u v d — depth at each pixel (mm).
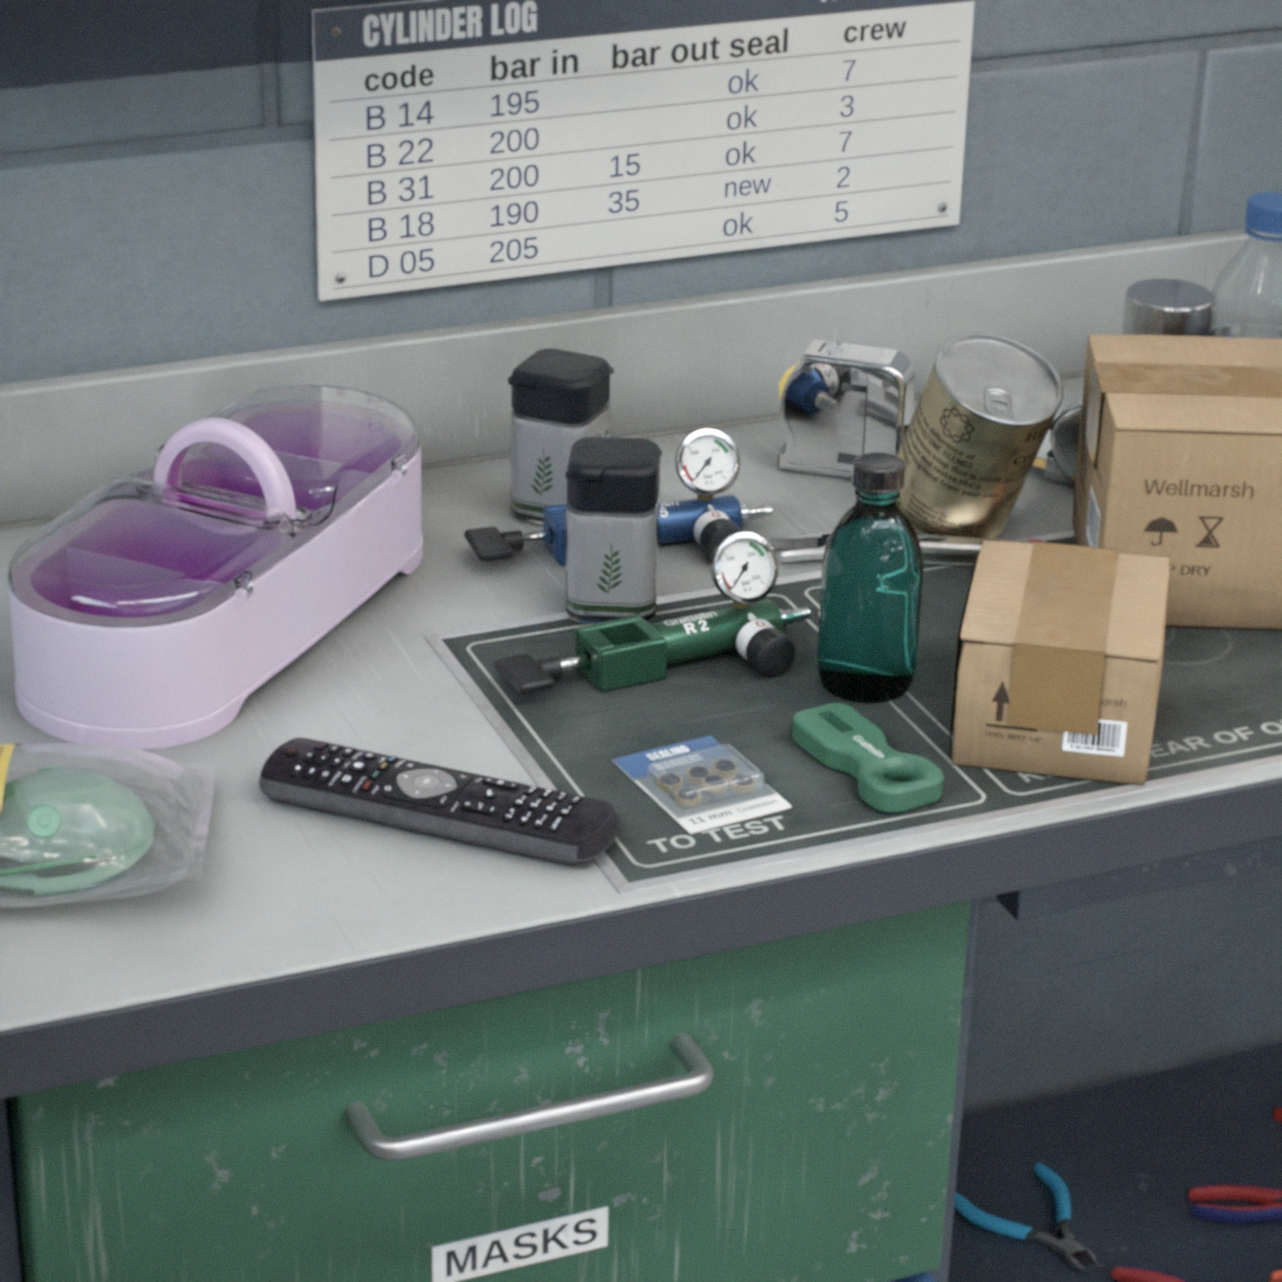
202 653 1705
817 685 1798
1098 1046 2569
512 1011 1608
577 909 1577
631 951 1591
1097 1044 2568
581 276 2080
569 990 1616
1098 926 2512
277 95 1946
